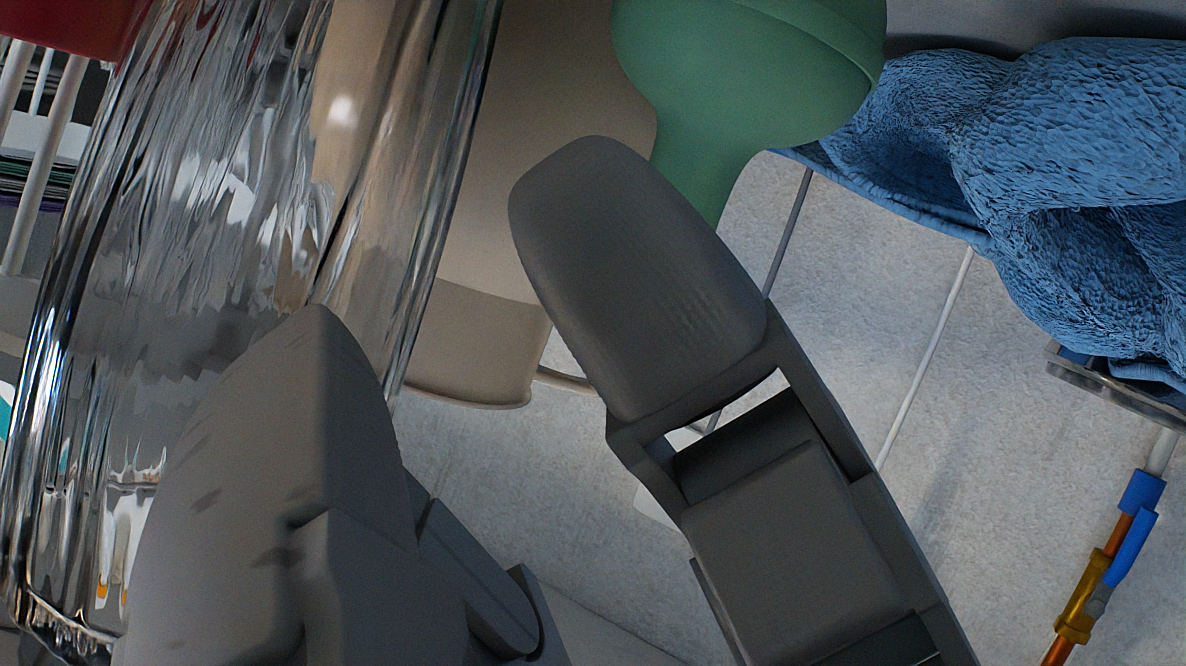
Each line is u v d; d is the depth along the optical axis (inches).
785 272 26.43
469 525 31.04
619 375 4.00
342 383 2.68
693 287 3.86
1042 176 7.22
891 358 25.04
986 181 7.71
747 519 3.92
